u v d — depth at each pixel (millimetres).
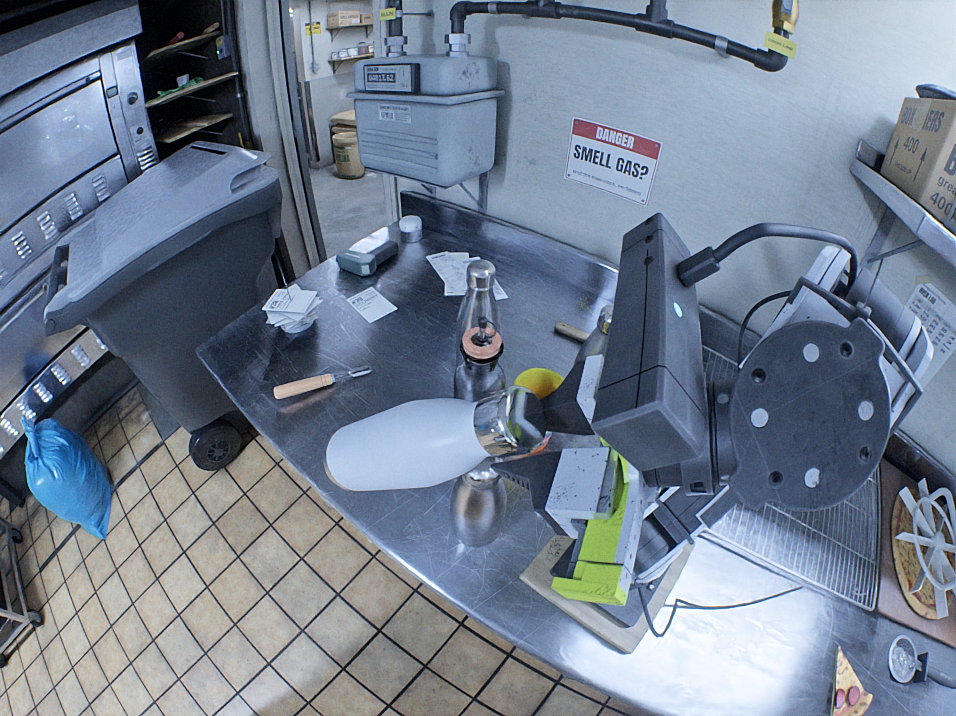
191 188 824
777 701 274
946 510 348
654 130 612
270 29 1084
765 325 689
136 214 771
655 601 421
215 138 1694
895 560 353
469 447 243
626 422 103
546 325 819
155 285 847
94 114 833
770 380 99
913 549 351
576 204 829
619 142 672
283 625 1039
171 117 1969
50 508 851
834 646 303
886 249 401
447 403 268
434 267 958
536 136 776
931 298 352
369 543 1296
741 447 102
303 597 1125
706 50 442
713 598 423
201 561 1148
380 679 948
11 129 507
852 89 294
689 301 140
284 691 862
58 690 486
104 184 1059
